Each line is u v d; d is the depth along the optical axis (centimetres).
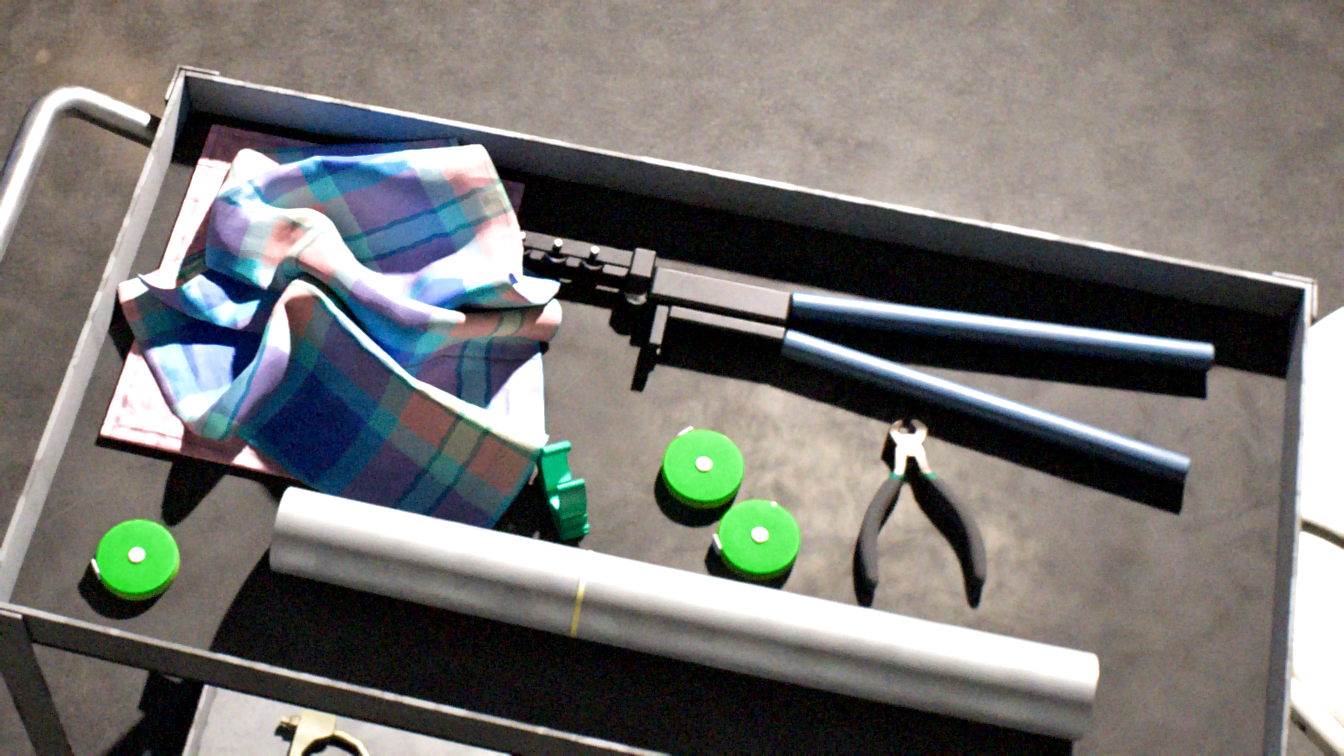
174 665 136.2
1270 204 249.8
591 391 147.1
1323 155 253.2
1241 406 144.2
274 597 140.0
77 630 135.7
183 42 269.1
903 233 151.2
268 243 150.0
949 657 130.4
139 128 157.5
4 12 272.8
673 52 265.2
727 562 139.2
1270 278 144.9
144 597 140.0
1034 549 139.3
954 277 150.7
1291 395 142.6
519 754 133.6
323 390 146.0
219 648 138.2
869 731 133.3
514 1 270.4
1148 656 134.9
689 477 142.1
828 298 148.1
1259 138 254.9
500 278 143.6
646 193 155.1
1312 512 152.1
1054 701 129.0
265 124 160.1
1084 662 130.0
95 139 261.7
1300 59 260.9
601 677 136.1
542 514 142.4
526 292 150.0
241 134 159.2
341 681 136.7
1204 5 265.9
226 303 149.9
